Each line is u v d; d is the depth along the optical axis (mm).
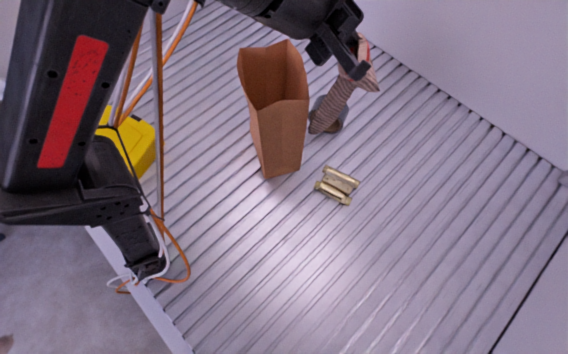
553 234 649
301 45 882
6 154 210
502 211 671
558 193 689
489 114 757
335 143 743
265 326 584
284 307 598
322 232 649
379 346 559
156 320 579
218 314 581
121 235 384
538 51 592
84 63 178
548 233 653
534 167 723
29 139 198
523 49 609
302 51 873
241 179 701
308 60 866
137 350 1237
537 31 573
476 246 638
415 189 705
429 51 767
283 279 609
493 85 702
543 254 631
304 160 723
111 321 1282
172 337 567
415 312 584
